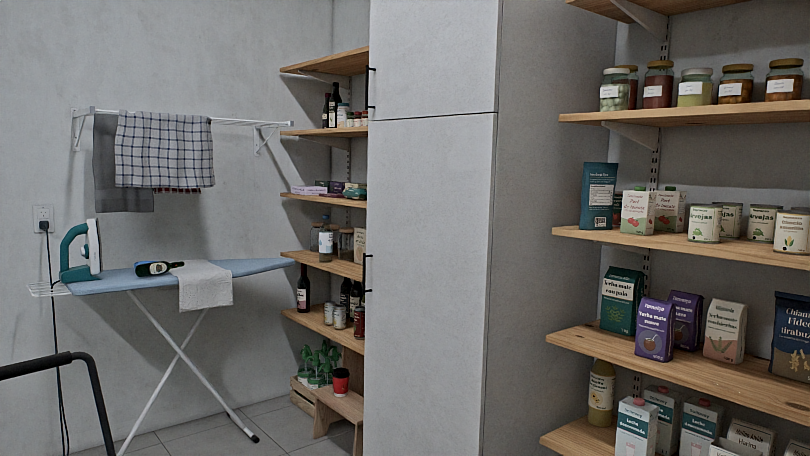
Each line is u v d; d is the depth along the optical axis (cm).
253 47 292.2
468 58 157.2
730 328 149.4
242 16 286.6
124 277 237.9
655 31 166.6
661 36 169.2
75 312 253.3
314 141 298.8
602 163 161.9
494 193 155.3
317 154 324.0
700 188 167.2
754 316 157.8
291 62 306.9
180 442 271.1
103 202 238.5
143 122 225.6
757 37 153.0
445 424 174.5
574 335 171.7
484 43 152.2
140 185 227.6
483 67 153.0
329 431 285.7
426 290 177.7
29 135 234.6
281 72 303.8
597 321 187.8
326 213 332.5
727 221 148.3
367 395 208.1
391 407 196.6
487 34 151.1
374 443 206.4
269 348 318.5
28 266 239.7
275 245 313.5
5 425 241.0
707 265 167.0
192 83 274.5
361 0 296.7
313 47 314.4
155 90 264.1
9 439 242.6
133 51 256.2
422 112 174.0
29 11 229.8
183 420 291.2
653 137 173.2
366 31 294.9
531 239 168.2
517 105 157.0
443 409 174.8
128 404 272.6
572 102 173.5
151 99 263.4
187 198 279.4
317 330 283.7
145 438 274.2
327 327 285.4
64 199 245.4
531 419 179.0
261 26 293.6
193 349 290.2
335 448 269.1
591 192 160.8
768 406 124.6
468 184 160.2
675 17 169.8
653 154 176.6
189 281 240.2
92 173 251.2
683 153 170.5
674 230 160.5
